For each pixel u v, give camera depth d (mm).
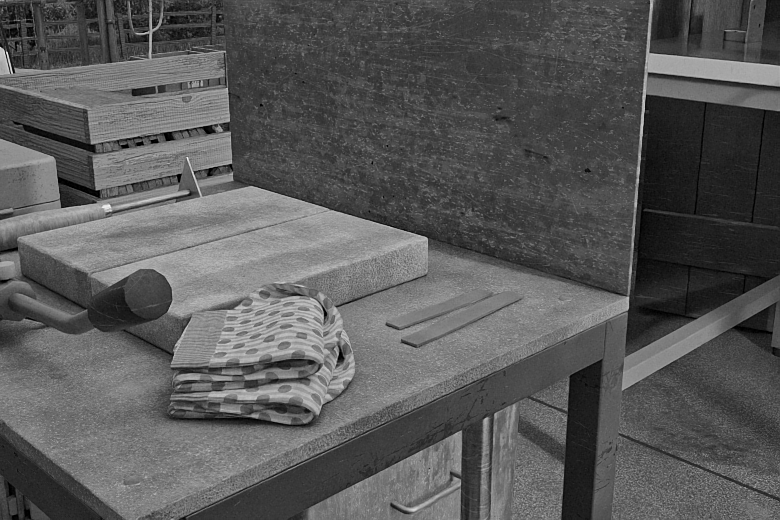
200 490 488
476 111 799
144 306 510
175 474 500
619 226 725
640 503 1912
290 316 586
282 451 522
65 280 727
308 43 931
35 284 766
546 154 758
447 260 816
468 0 779
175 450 523
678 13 1885
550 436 2164
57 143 1488
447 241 857
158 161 1483
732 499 1925
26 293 650
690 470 2028
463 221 838
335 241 761
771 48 1715
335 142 936
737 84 1578
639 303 2842
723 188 2626
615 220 726
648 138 2693
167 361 630
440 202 853
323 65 923
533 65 748
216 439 534
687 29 1922
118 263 717
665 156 2683
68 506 512
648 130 2687
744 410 2272
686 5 1899
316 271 696
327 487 552
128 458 515
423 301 727
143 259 730
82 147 1554
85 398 581
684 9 1897
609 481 781
